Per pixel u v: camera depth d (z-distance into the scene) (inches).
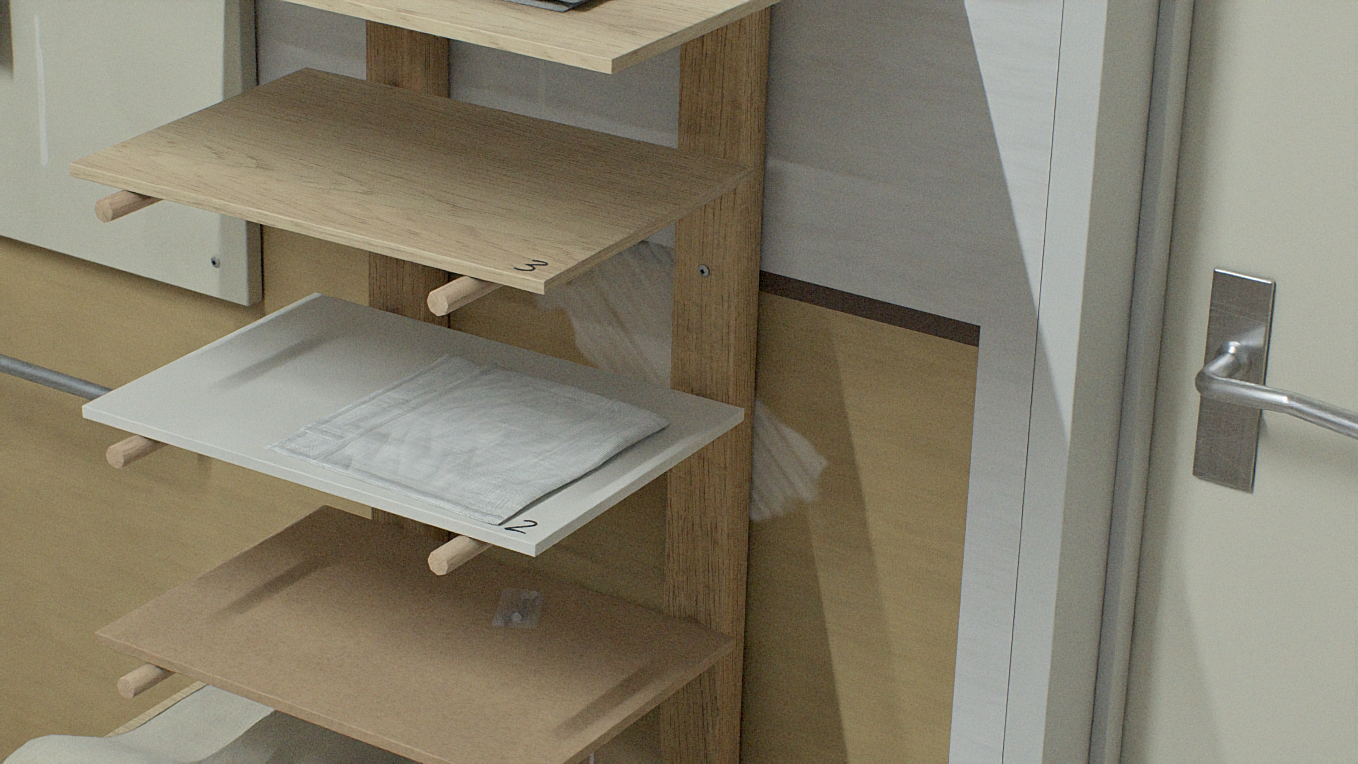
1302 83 77.07
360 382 82.48
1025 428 79.68
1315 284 78.64
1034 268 78.00
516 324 87.83
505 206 75.81
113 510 99.52
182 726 90.86
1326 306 78.67
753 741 88.02
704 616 85.73
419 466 77.43
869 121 79.26
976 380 80.02
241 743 89.59
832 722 86.24
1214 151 78.98
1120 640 84.27
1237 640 83.27
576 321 86.58
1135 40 76.47
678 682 81.96
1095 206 76.82
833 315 81.79
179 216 92.54
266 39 89.51
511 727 79.29
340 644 83.11
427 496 75.94
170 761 87.20
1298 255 78.64
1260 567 82.16
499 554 91.02
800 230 81.51
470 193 76.59
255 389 81.86
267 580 86.43
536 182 77.47
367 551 88.26
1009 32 76.23
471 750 78.17
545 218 75.12
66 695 103.73
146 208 93.18
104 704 102.82
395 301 88.19
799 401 83.30
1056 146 76.54
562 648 83.26
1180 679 84.65
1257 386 77.83
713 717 86.73
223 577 86.52
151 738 90.04
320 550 88.23
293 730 90.08
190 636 83.29
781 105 80.57
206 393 81.53
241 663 81.99
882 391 81.72
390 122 81.42
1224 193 79.21
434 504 75.64
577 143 80.30
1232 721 84.18
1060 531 80.11
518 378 82.52
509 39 66.03
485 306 88.24
